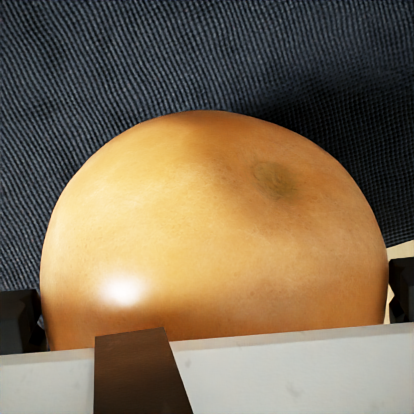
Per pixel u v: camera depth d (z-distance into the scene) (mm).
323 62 184
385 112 192
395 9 181
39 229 193
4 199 189
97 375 94
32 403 97
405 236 208
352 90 188
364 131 193
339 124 191
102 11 172
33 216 191
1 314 147
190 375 100
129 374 93
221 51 180
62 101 180
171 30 176
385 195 202
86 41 175
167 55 179
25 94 178
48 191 189
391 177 200
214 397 94
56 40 174
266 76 184
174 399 83
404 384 93
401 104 191
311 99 188
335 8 179
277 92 186
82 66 177
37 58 175
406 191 202
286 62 183
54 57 175
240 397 94
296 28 180
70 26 173
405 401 90
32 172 187
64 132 183
